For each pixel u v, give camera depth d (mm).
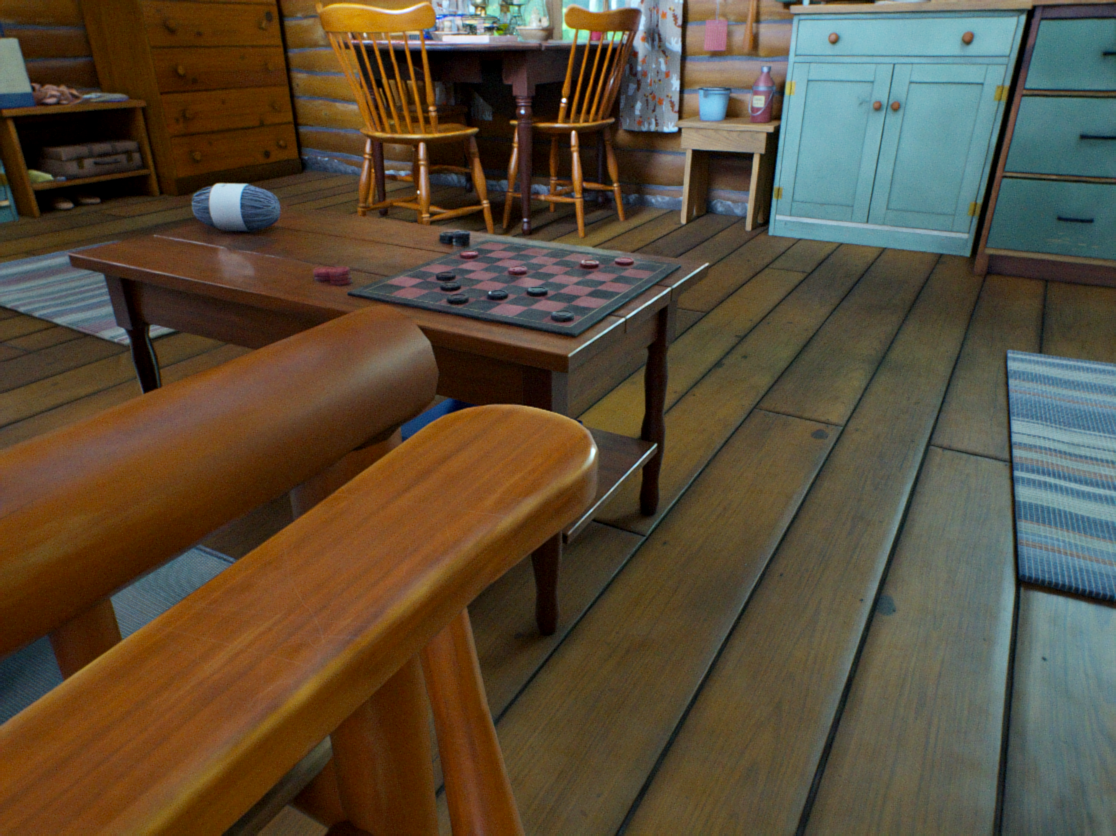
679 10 3535
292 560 232
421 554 233
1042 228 2713
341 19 2765
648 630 1192
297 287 1170
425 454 283
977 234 3269
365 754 562
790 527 1438
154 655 201
